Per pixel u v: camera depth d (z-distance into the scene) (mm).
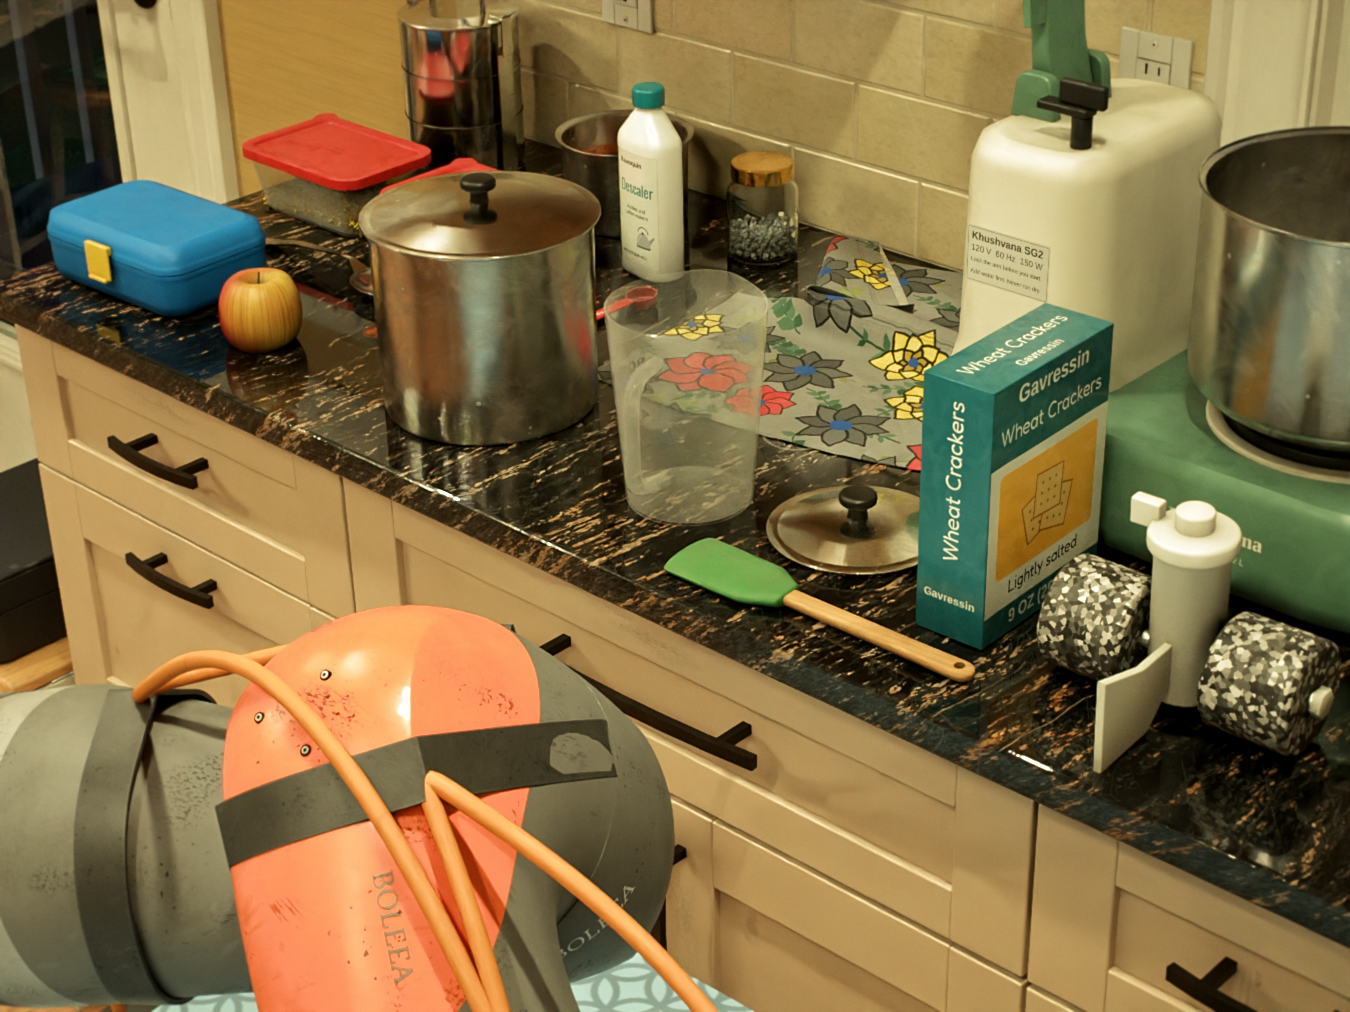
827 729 1683
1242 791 1485
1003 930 1632
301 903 804
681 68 2395
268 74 2898
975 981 1672
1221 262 1620
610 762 890
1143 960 1559
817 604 1678
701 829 1830
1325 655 1496
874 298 2176
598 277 2246
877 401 1989
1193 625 1517
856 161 2279
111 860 926
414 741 801
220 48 2945
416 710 821
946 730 1561
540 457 1915
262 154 2365
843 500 1763
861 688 1605
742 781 1778
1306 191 1756
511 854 821
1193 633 1520
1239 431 1697
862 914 1732
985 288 1765
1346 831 1446
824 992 1811
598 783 878
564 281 1895
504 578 1889
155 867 936
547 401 1930
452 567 1948
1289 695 1473
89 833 928
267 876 814
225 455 2117
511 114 2465
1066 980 1606
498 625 894
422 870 792
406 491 1895
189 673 954
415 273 1869
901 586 1720
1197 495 1661
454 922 797
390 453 1927
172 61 3035
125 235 2180
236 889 830
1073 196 1693
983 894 1632
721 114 2380
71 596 2431
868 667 1623
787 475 1878
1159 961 1550
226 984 965
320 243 2338
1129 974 1572
